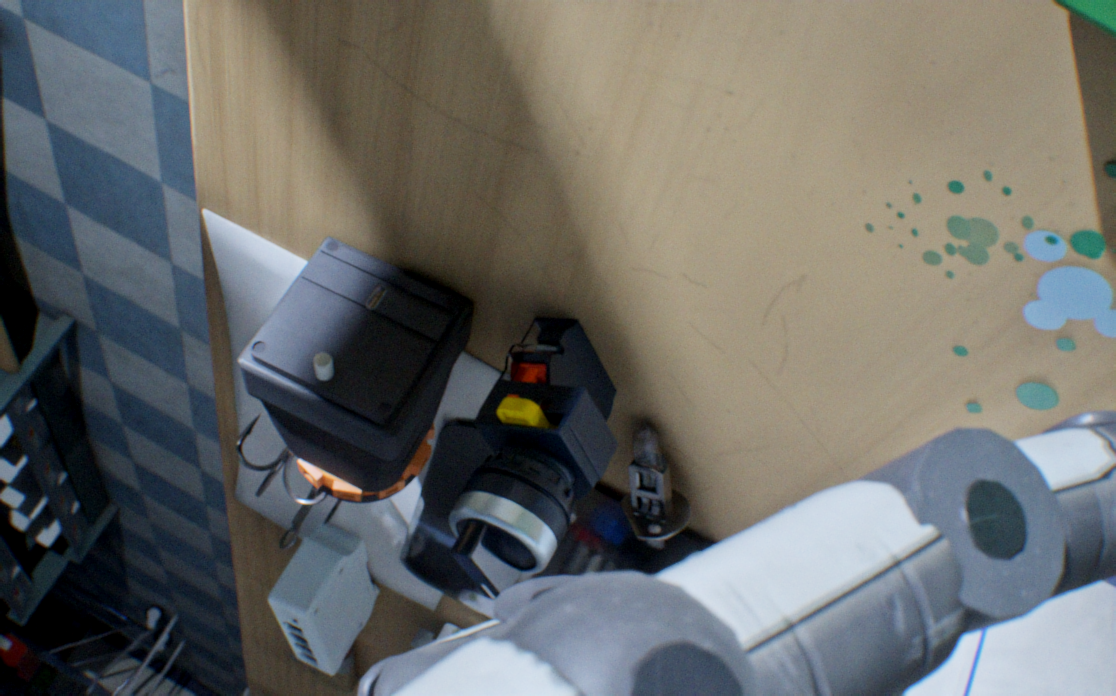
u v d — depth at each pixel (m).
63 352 3.259
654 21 0.228
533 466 0.298
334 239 0.345
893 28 0.203
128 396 3.287
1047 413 0.264
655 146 0.256
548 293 0.320
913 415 0.289
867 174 0.234
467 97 0.271
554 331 0.320
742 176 0.251
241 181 0.346
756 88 0.230
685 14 0.223
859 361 0.282
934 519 0.124
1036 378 0.257
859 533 0.120
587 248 0.296
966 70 0.203
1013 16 0.189
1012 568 0.125
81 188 2.395
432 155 0.295
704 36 0.225
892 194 0.235
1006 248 0.231
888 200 0.237
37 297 3.016
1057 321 0.239
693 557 0.124
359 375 0.317
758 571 0.116
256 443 0.510
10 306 3.081
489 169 0.289
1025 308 0.240
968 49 0.199
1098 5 0.166
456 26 0.254
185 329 2.718
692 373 0.319
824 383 0.295
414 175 0.305
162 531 4.324
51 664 5.634
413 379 0.319
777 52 0.220
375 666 0.165
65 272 2.791
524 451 0.303
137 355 2.998
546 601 0.112
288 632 0.548
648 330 0.312
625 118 0.253
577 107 0.257
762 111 0.234
